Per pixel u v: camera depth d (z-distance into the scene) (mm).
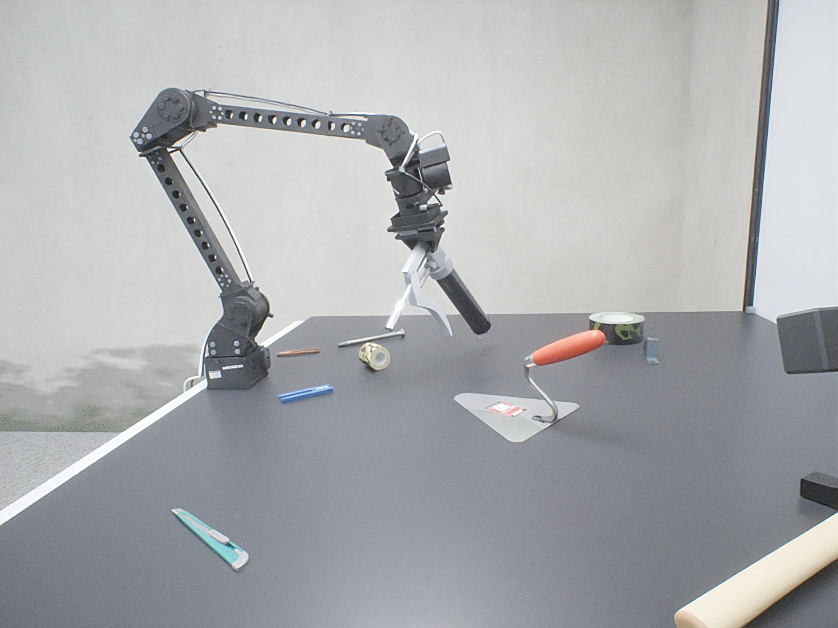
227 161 2436
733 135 1782
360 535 610
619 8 2126
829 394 938
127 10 2344
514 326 1496
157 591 536
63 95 2458
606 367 1128
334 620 489
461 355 1256
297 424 916
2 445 2717
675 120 2189
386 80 2284
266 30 2296
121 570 570
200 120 1014
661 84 2167
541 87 2220
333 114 1035
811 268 1235
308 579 543
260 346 1157
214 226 2508
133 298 2634
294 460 791
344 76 2300
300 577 547
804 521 598
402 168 999
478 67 2231
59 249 2623
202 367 1166
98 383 2758
